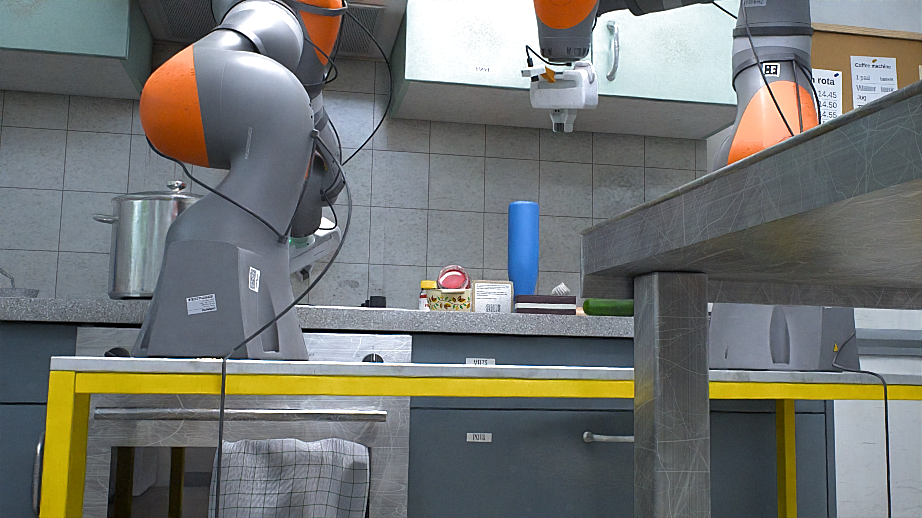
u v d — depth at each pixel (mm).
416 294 2327
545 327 1746
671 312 547
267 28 1405
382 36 2212
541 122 2390
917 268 509
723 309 1550
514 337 1774
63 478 1004
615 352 1809
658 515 531
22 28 1906
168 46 2278
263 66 1255
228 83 1228
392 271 2322
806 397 1353
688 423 541
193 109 1224
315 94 1725
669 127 2413
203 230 1205
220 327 1138
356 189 2328
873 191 295
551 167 2433
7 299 1572
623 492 1781
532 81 1770
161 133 1246
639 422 561
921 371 2581
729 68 2205
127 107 2243
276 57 1418
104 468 1570
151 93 1242
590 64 1712
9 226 2162
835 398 1370
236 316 1141
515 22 2114
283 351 1204
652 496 536
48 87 2171
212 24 2139
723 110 2244
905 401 2562
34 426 1595
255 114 1231
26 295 1859
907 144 279
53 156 2198
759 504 1831
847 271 532
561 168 2438
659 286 547
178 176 2248
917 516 2530
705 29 2204
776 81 1547
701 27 2203
